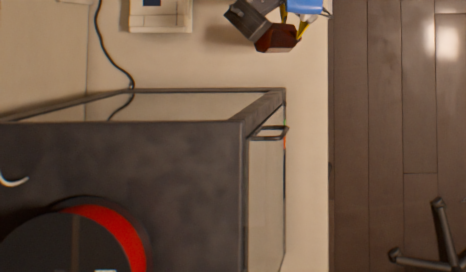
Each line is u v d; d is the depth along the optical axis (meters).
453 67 1.945
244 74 1.167
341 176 1.913
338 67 1.943
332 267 1.887
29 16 0.966
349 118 1.929
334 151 1.919
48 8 1.026
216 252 0.693
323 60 1.170
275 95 1.007
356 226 1.899
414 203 1.906
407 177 1.913
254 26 0.786
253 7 0.795
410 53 1.948
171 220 0.696
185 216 0.697
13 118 0.747
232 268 0.692
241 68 1.168
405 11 1.960
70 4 1.105
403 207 1.906
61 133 0.704
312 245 1.139
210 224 0.696
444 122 1.929
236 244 0.694
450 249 1.793
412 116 1.930
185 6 1.123
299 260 1.136
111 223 0.650
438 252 1.893
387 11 1.960
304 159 1.153
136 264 0.648
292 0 0.805
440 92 1.937
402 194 1.908
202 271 0.691
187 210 0.697
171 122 0.708
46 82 1.017
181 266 0.692
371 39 1.952
